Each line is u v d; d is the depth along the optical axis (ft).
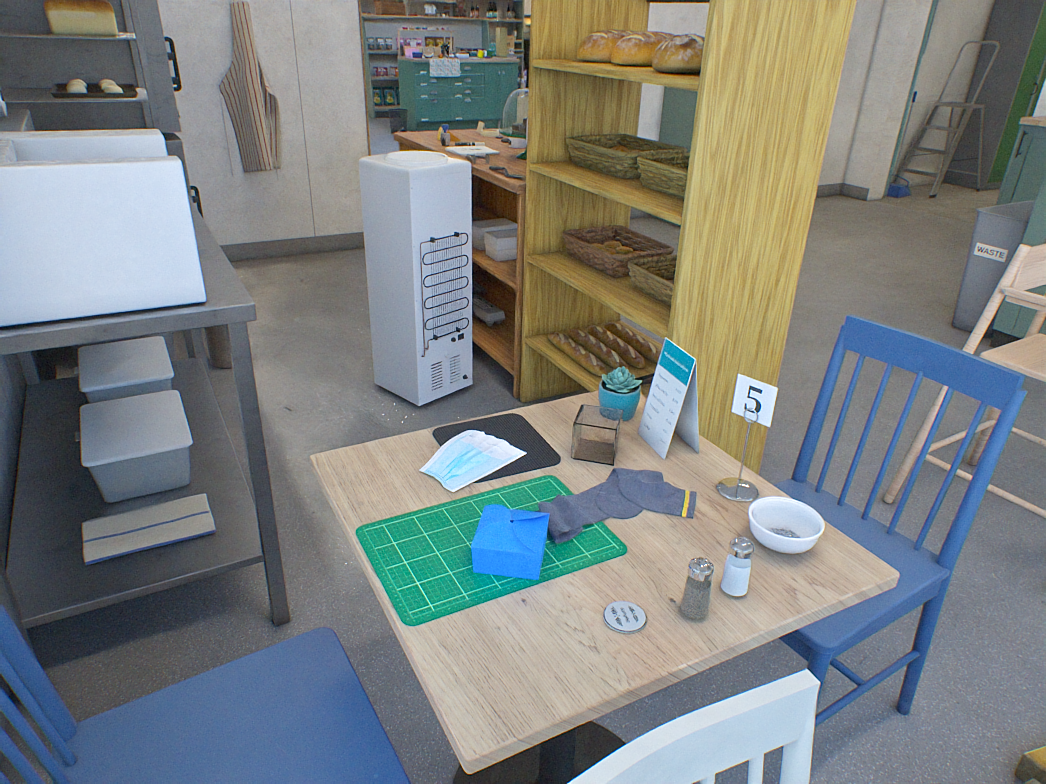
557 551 3.715
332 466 4.364
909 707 5.872
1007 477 9.036
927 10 20.678
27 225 4.527
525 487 4.210
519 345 10.160
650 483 4.175
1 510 6.943
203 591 6.911
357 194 16.406
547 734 2.840
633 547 3.771
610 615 3.315
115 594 5.802
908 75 21.355
